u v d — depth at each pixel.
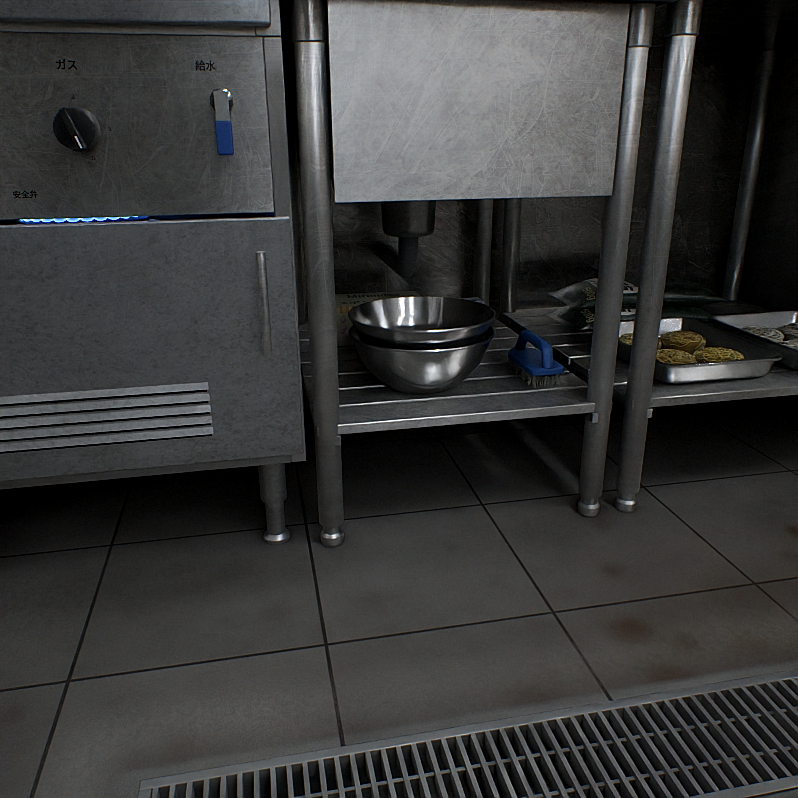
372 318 1.221
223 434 0.968
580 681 0.817
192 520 1.169
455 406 1.091
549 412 1.088
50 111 0.813
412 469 1.341
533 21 0.885
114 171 0.847
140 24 0.802
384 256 1.546
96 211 0.858
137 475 0.983
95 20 0.773
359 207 1.586
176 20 0.787
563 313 1.563
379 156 0.903
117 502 1.229
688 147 1.693
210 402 0.949
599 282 1.044
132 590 0.989
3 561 1.060
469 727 0.755
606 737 0.756
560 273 1.737
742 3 0.997
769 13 1.082
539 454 1.399
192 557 1.066
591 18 0.897
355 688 0.810
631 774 0.707
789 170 1.610
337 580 1.007
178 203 0.874
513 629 0.904
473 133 0.917
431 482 1.290
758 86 1.606
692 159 1.705
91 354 0.897
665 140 0.977
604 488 1.263
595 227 1.715
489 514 1.179
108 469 0.952
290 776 0.699
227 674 0.833
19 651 0.873
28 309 0.863
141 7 0.776
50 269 0.853
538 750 0.733
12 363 0.881
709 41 1.405
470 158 0.927
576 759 0.718
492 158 0.932
